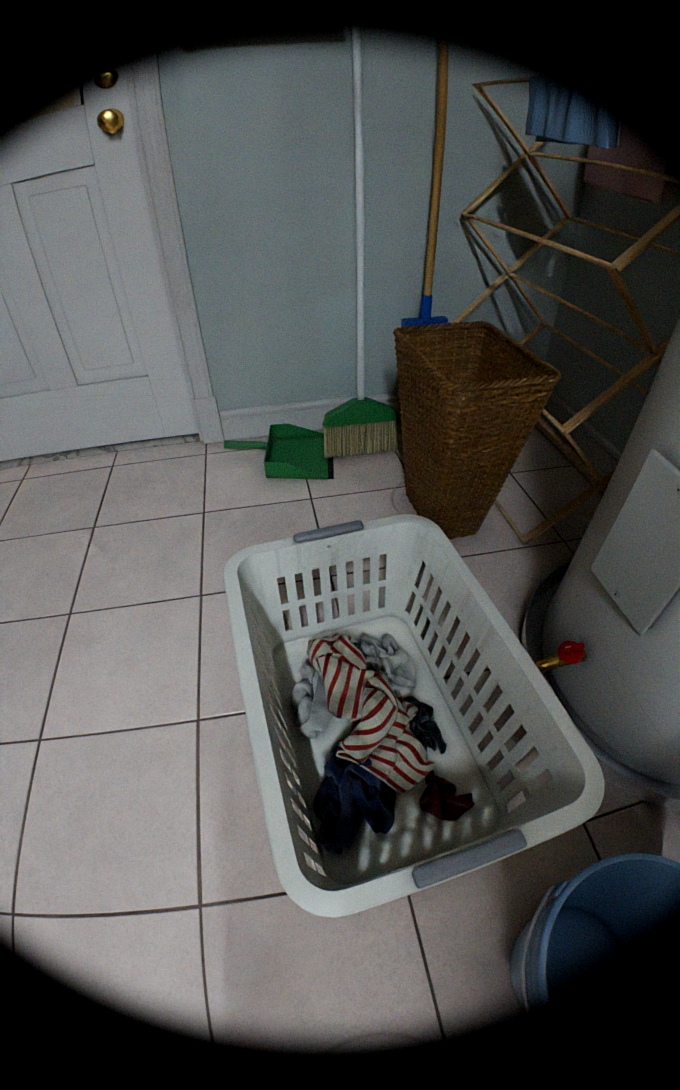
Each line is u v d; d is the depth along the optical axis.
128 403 1.461
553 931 0.566
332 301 1.320
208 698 0.870
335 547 0.831
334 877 0.641
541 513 1.239
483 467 0.981
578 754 0.521
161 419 1.522
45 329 1.251
